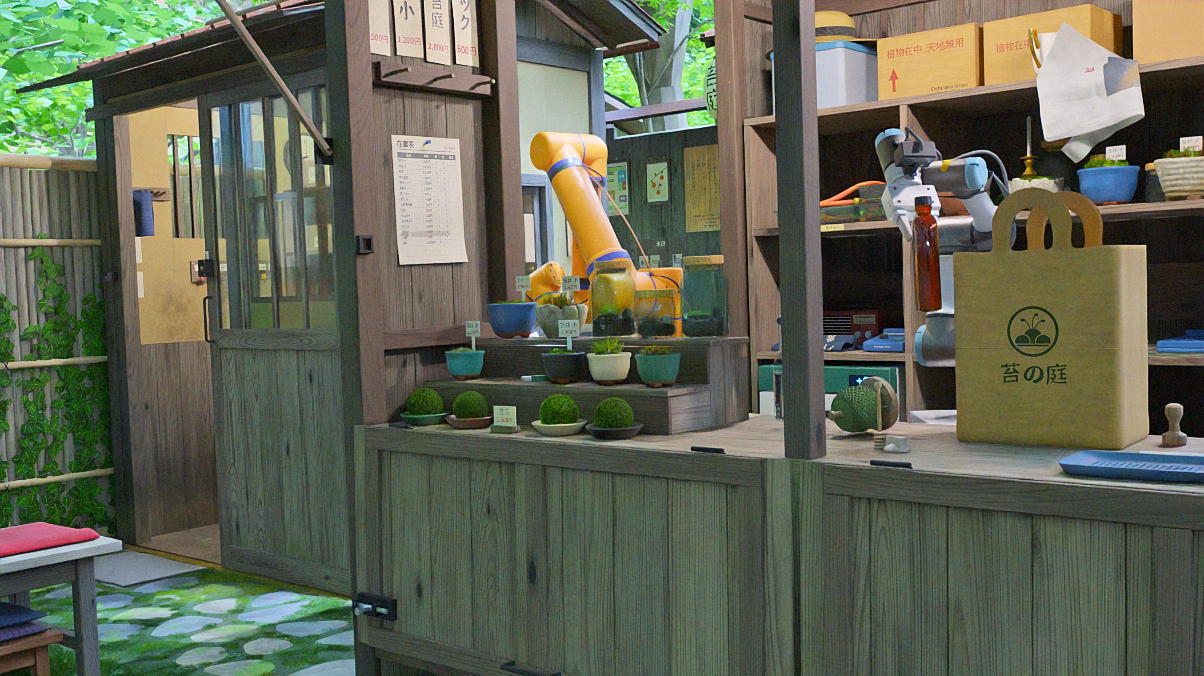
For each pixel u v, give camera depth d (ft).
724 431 7.525
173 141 19.025
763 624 6.370
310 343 14.758
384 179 8.966
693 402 7.617
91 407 18.406
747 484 6.393
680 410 7.513
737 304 12.284
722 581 6.563
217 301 16.065
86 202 18.381
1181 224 10.999
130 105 17.146
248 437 15.803
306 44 14.680
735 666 6.520
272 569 15.592
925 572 5.782
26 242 17.608
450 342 9.342
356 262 8.566
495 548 7.718
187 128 19.159
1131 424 6.343
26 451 17.653
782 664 6.323
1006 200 6.475
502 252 9.713
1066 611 5.347
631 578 6.982
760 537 6.350
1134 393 6.386
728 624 6.553
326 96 14.248
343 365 8.721
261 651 12.519
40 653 11.501
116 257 18.027
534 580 7.444
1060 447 6.356
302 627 13.357
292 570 15.301
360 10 8.579
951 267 8.382
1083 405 6.290
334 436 14.588
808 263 6.180
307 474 14.997
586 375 8.397
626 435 7.291
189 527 19.222
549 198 16.500
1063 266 6.309
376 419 8.708
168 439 18.938
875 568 5.956
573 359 8.110
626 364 7.885
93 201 18.460
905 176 7.607
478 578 7.829
